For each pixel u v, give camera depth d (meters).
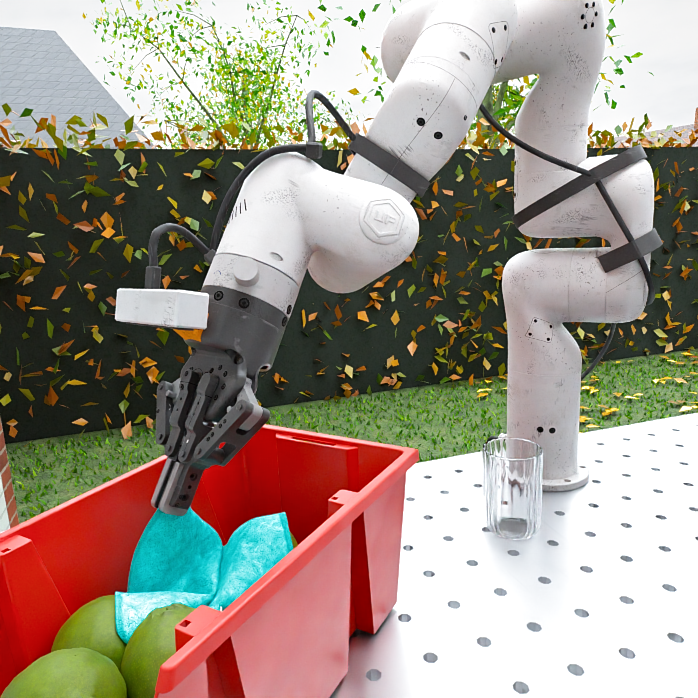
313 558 0.372
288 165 0.452
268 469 0.581
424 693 0.433
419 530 0.662
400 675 0.451
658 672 0.445
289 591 0.351
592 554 0.601
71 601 0.426
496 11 0.529
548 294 0.702
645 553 0.600
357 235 0.452
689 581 0.552
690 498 0.712
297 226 0.450
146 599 0.395
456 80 0.506
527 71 0.642
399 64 0.600
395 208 0.456
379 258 0.458
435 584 0.562
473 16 0.521
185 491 0.420
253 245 0.436
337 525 0.382
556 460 0.749
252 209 0.445
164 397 0.468
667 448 0.867
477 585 0.557
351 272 0.486
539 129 0.668
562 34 0.594
